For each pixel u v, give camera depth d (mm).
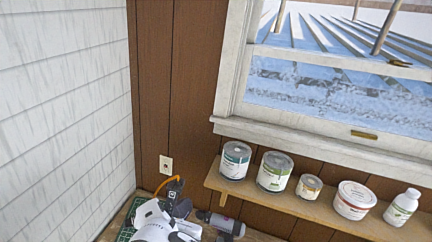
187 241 508
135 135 1190
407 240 742
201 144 1070
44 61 630
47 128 691
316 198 869
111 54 884
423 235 763
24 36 565
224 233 967
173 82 976
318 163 912
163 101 1036
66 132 765
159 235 497
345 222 785
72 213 892
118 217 1174
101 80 866
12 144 601
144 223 602
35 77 617
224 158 890
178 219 708
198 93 958
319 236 1070
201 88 943
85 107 821
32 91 618
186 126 1054
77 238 960
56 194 789
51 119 697
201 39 855
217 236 1124
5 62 538
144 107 1089
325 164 904
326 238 1061
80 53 741
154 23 890
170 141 1127
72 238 928
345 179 903
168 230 555
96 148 936
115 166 1106
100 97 884
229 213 1206
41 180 716
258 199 844
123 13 893
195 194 1231
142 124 1140
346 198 774
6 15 517
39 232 758
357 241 1010
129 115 1115
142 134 1170
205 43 856
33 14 572
